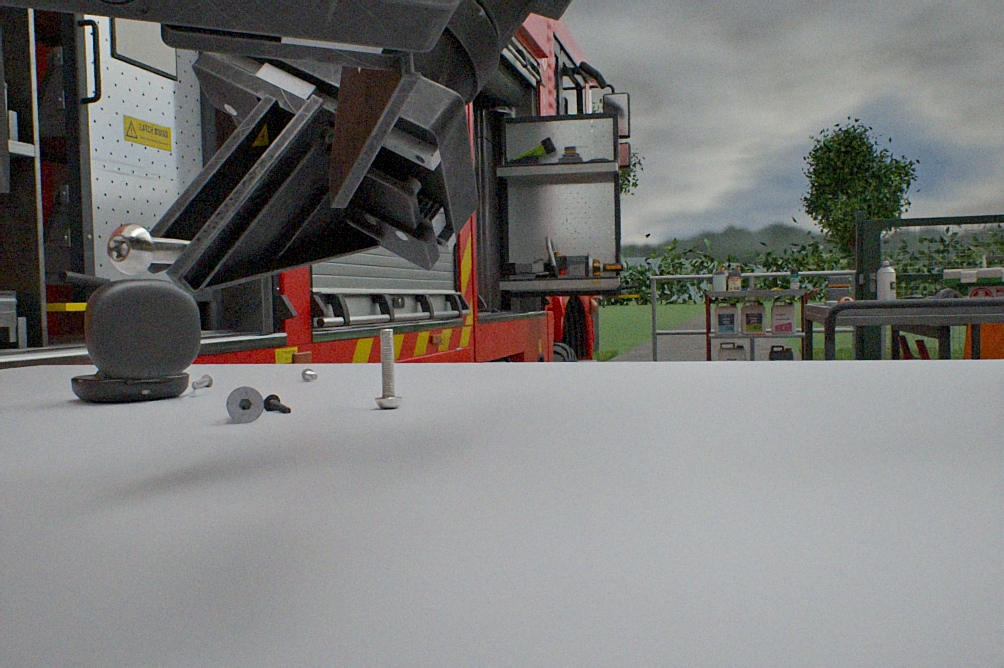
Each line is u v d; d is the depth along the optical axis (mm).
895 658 159
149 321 614
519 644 169
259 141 328
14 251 1608
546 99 5441
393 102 230
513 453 380
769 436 409
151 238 287
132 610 193
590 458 364
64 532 263
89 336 598
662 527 252
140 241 284
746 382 664
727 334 7892
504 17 381
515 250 5167
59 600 201
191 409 573
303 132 326
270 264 339
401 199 348
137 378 614
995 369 722
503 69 4721
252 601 197
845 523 252
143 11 187
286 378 799
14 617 191
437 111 322
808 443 388
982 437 393
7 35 1591
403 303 3054
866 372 723
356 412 537
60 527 269
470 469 346
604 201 5079
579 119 5071
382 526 261
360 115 255
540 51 5057
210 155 2149
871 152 45700
